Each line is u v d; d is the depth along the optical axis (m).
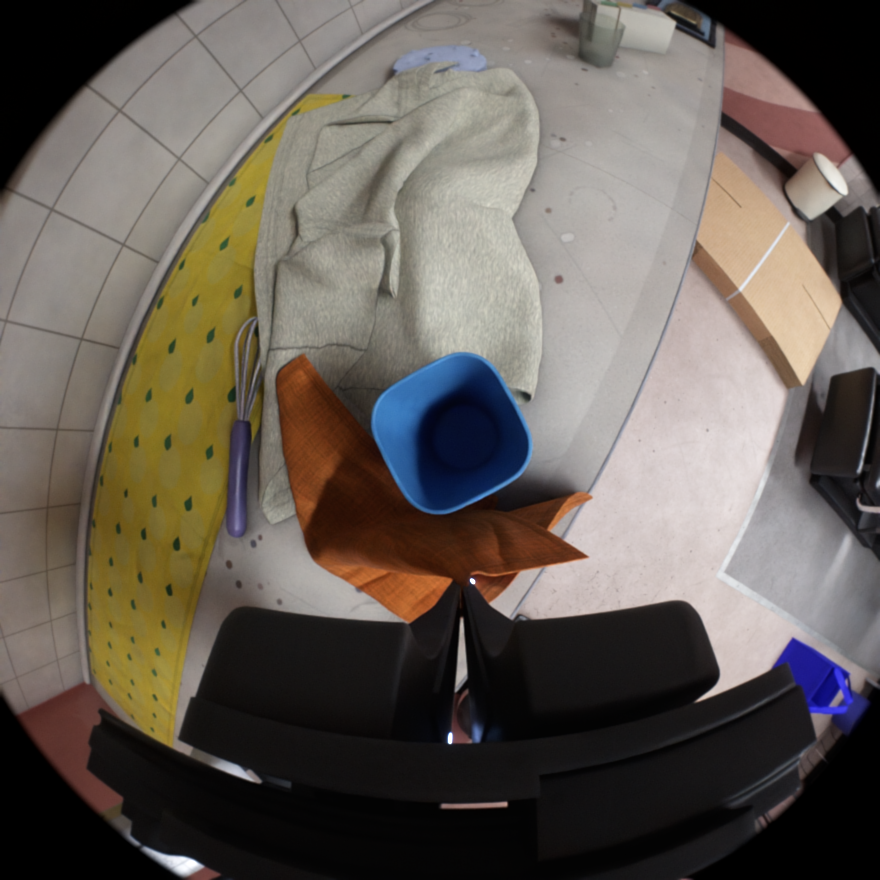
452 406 0.261
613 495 1.101
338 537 0.236
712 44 0.198
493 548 0.149
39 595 0.250
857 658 0.811
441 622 0.085
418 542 0.161
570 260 0.255
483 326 0.259
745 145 0.966
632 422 1.093
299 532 0.283
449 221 0.224
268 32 0.180
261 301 0.268
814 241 0.925
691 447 1.062
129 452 0.312
